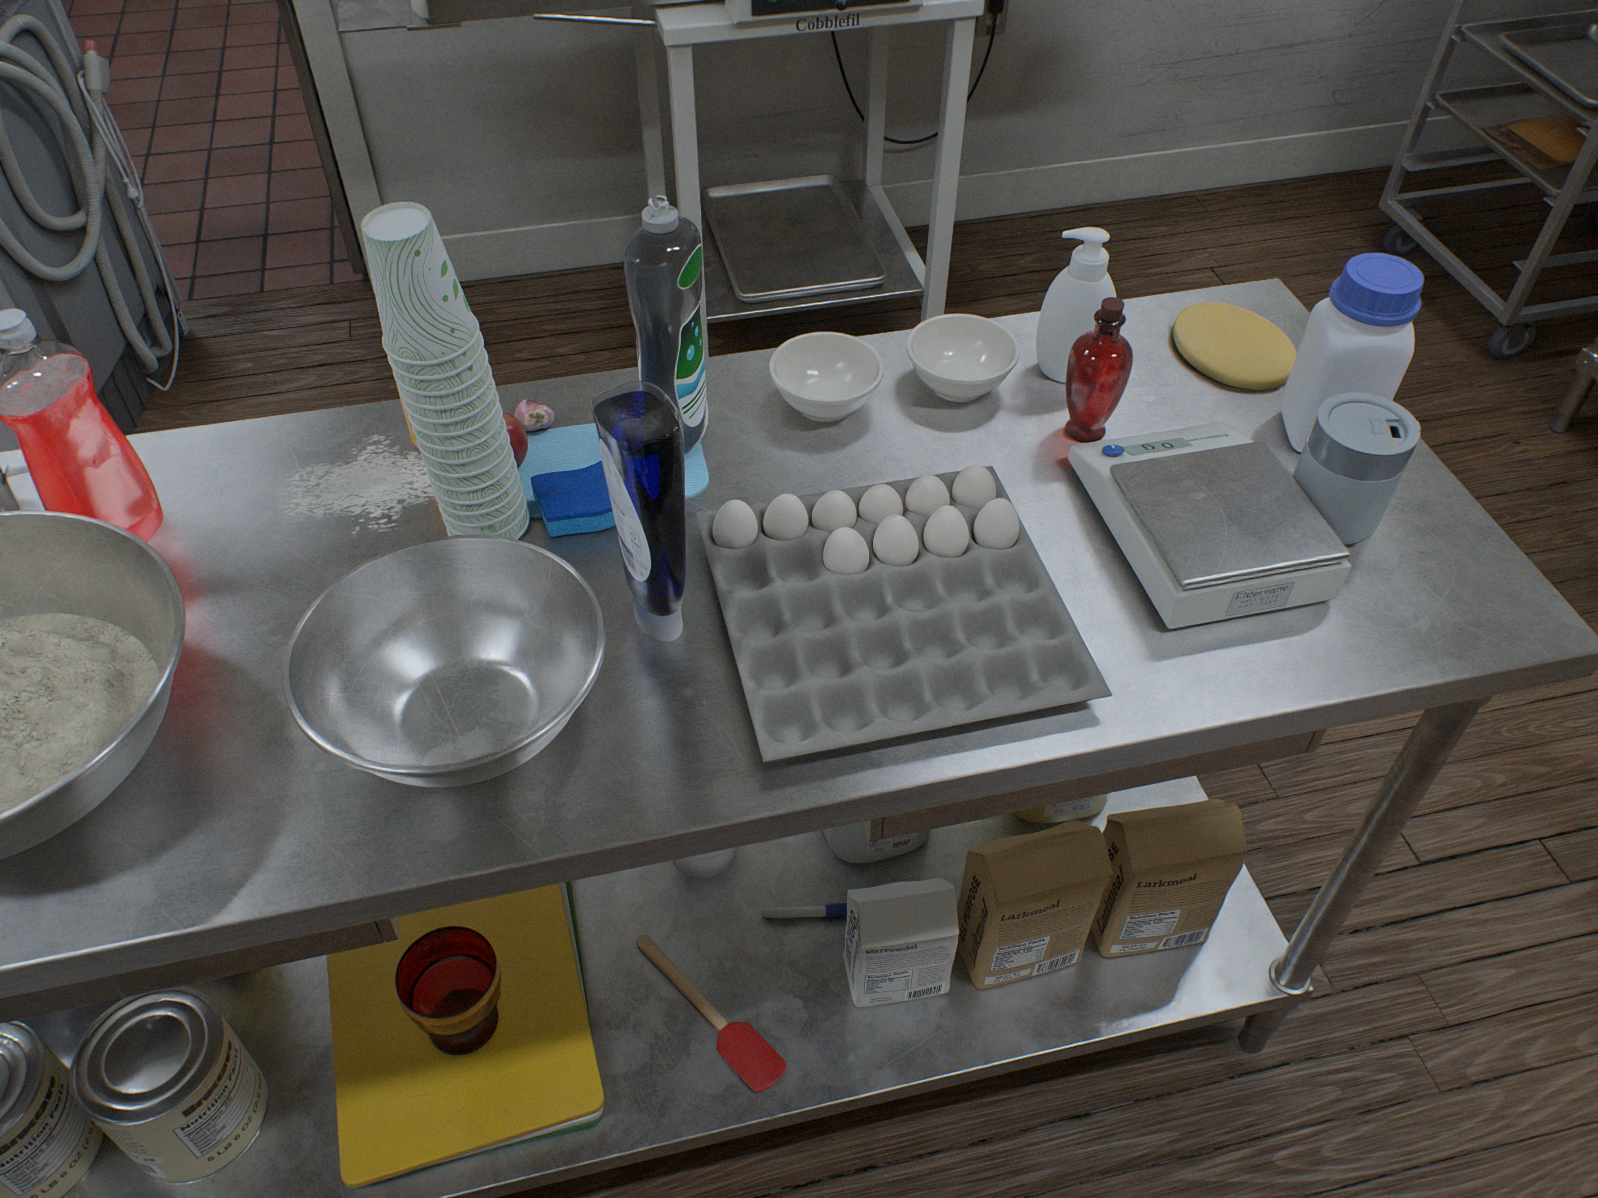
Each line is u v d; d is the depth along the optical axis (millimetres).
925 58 3033
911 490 1223
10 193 2294
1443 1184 1717
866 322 3050
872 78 2898
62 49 2469
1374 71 3354
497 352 2957
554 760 1059
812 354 1391
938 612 1136
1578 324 3060
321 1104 1576
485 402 1112
